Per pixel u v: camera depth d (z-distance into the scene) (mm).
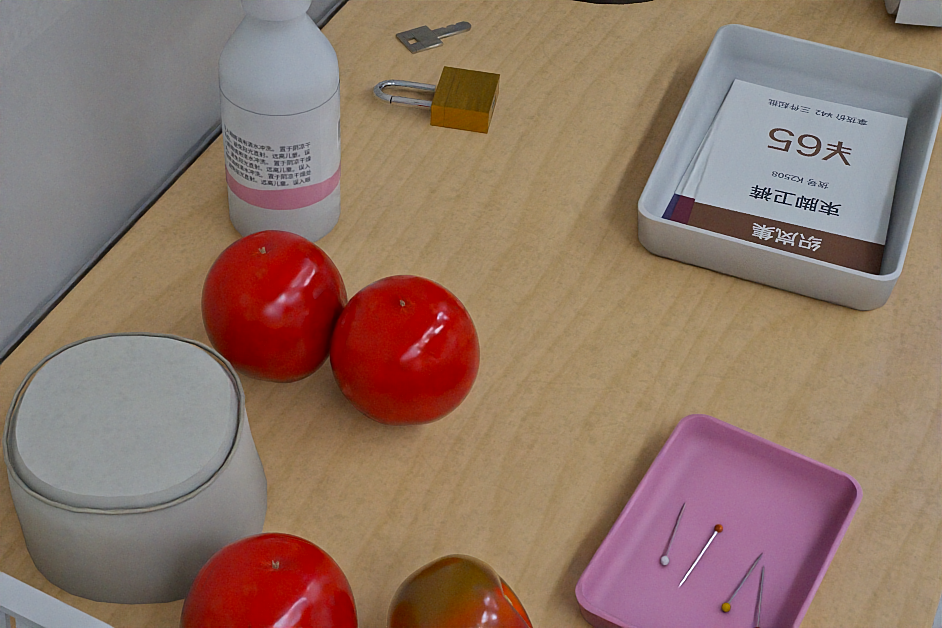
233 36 777
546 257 845
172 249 834
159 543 649
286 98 769
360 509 714
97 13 788
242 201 821
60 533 645
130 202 881
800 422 767
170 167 911
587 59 981
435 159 901
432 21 1002
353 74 957
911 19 1007
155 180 899
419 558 696
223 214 857
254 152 792
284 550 605
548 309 816
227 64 774
